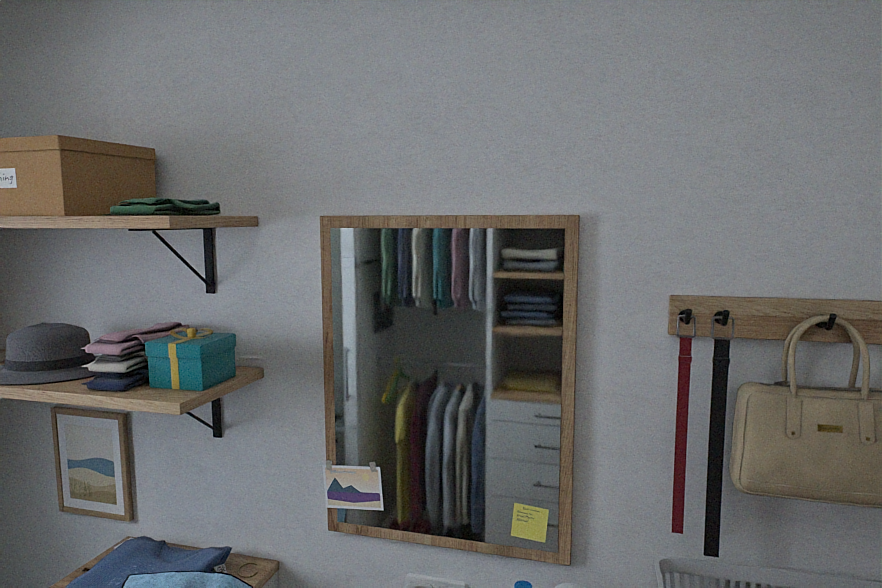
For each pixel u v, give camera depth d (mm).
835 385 1193
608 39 1230
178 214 1328
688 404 1225
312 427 1516
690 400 1269
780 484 1131
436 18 1317
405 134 1365
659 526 1316
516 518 1375
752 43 1163
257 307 1518
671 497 1302
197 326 1572
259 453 1567
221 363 1390
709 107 1195
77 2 1555
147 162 1484
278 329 1510
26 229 1684
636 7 1209
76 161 1298
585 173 1272
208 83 1482
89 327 1666
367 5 1354
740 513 1268
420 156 1362
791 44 1146
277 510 1572
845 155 1143
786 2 1140
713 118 1196
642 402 1295
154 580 1400
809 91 1147
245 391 1556
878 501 1091
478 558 1438
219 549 1552
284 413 1533
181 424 1621
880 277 1151
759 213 1194
